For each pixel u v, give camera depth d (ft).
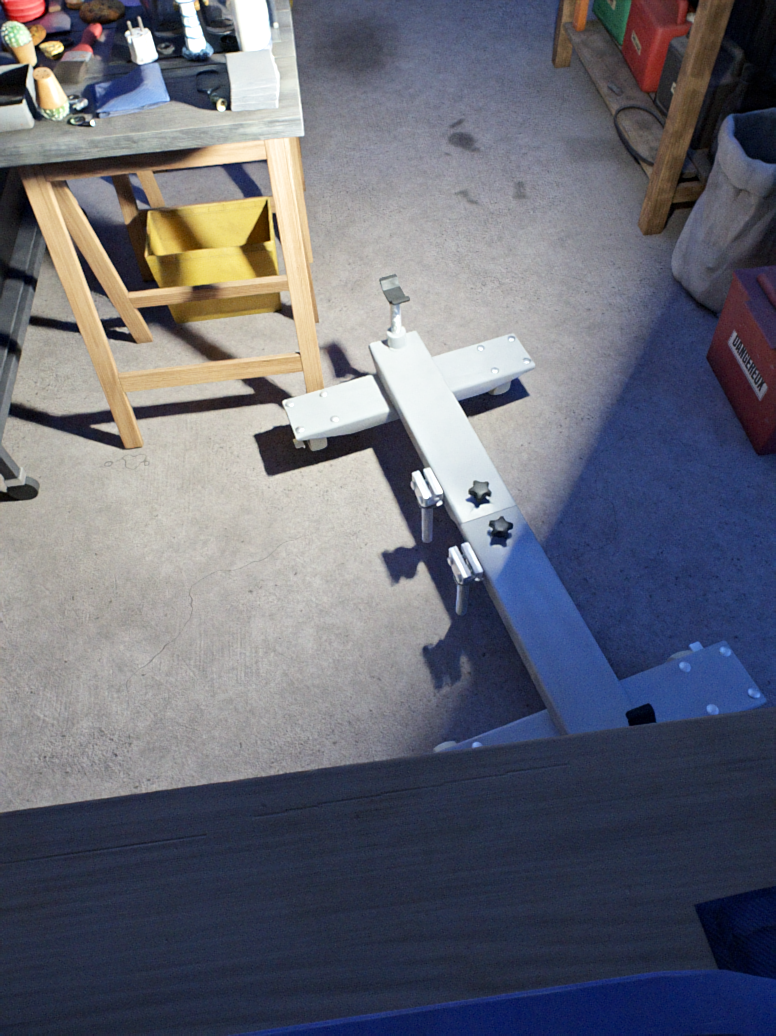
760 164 5.528
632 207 7.617
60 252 4.932
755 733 1.595
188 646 5.009
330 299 6.997
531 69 9.361
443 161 8.253
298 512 5.603
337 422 5.450
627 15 8.238
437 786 1.559
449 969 1.372
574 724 3.941
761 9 7.385
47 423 6.238
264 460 5.908
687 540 5.319
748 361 5.632
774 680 4.703
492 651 4.896
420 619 5.051
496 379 5.667
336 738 4.609
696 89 6.175
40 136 3.975
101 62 4.437
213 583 5.282
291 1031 0.791
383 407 5.515
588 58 8.373
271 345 6.668
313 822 1.529
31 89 4.110
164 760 4.576
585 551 5.302
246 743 4.614
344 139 8.605
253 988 1.368
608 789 1.542
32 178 4.618
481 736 4.088
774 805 1.511
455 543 5.387
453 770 1.577
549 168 8.086
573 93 8.979
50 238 4.866
